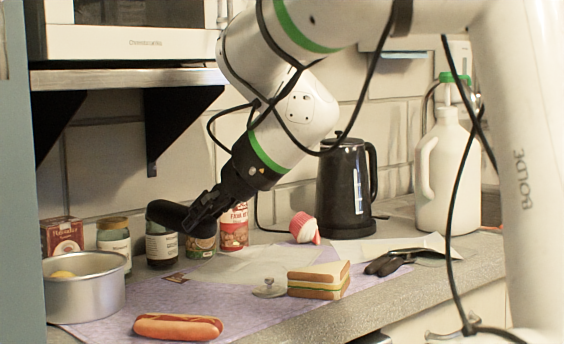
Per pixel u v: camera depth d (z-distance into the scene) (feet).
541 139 2.082
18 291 2.971
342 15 2.057
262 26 2.570
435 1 2.074
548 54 2.110
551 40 2.119
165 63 4.593
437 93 7.327
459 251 4.881
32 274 3.007
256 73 3.131
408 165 7.244
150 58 3.591
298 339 3.416
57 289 3.577
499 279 4.979
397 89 6.979
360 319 3.736
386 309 3.887
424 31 2.203
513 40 2.141
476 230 5.492
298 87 3.389
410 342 4.293
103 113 4.768
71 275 3.879
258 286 4.092
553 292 1.980
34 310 3.028
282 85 3.364
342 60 6.383
